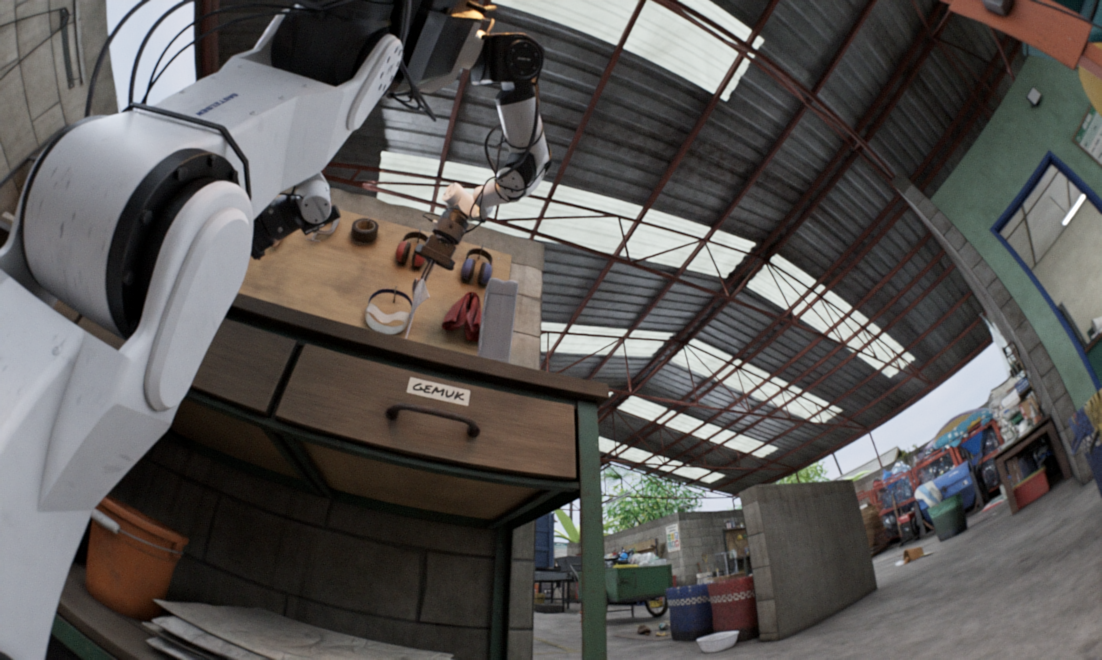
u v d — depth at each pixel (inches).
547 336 217.84
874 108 121.43
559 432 23.79
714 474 412.85
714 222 177.72
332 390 19.90
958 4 15.48
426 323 51.91
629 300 218.45
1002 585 16.22
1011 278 51.87
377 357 23.11
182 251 5.73
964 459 155.21
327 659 14.41
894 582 60.93
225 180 7.68
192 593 20.07
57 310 12.24
